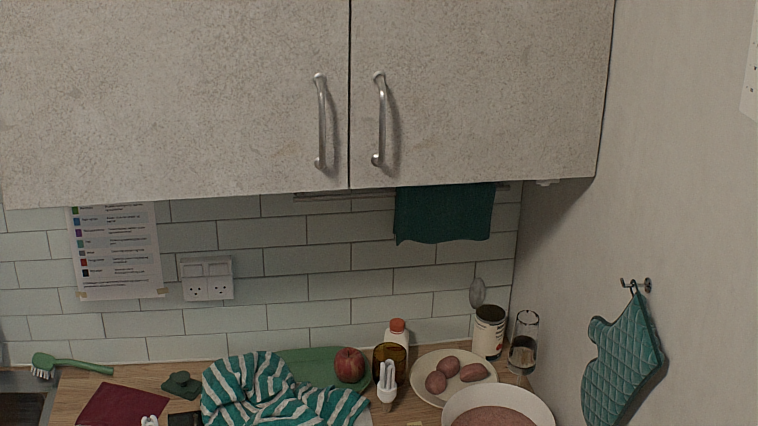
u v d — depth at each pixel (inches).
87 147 42.15
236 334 65.34
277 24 41.29
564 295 56.04
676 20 37.33
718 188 34.57
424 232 61.07
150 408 59.52
